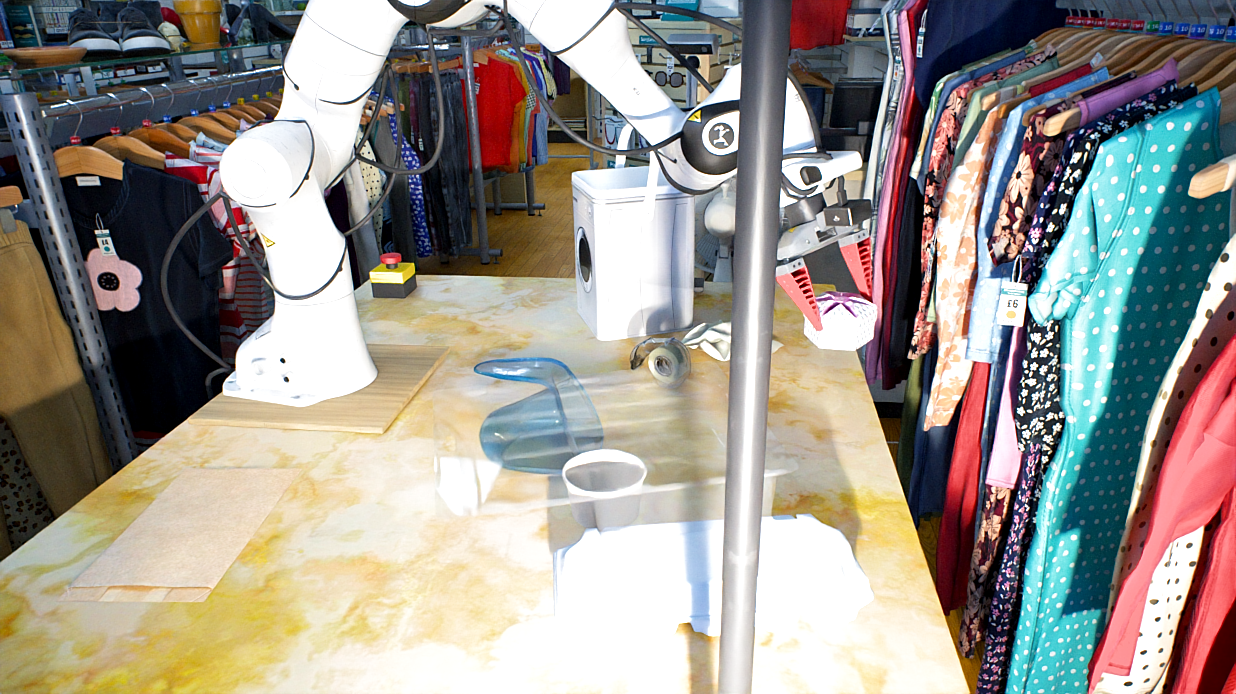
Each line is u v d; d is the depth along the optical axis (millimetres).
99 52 1975
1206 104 851
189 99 2433
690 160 1013
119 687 715
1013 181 1053
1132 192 874
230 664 737
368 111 2721
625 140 1476
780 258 1044
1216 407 609
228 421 1150
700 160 1007
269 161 1020
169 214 1700
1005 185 1144
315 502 975
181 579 843
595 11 973
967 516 1438
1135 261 907
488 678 716
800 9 5188
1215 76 900
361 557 876
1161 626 776
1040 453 1106
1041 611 1086
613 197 1327
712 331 1350
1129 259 903
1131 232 892
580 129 8885
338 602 811
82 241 1716
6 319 1453
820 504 952
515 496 979
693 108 1118
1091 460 1000
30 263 1476
